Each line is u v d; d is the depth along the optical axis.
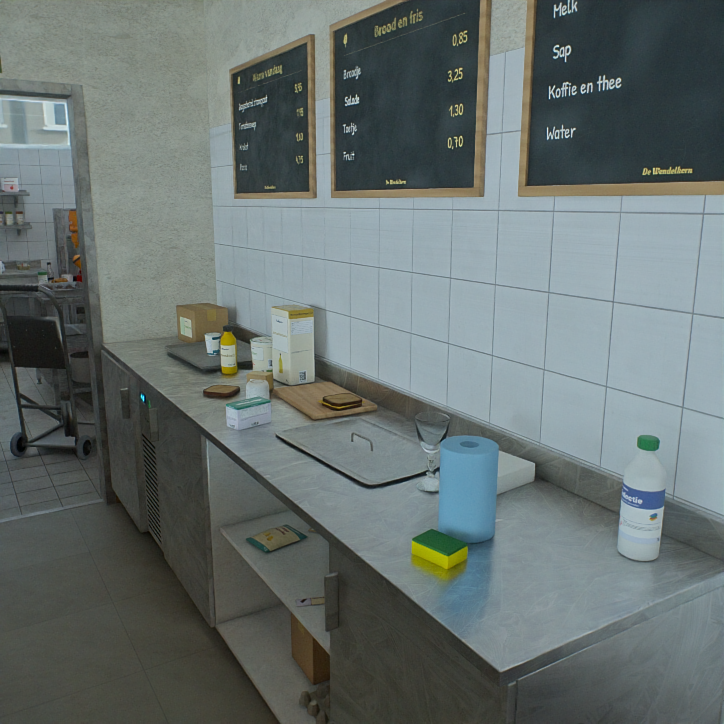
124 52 3.431
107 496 3.799
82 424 4.973
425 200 2.167
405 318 2.333
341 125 2.521
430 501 1.698
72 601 2.893
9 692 2.356
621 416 1.621
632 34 1.469
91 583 3.029
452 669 1.231
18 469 4.322
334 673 1.656
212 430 2.223
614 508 1.641
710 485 1.447
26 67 3.230
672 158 1.423
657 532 1.404
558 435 1.798
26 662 2.509
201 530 2.479
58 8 3.251
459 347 2.105
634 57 1.471
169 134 3.614
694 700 1.410
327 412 2.349
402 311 2.344
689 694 1.395
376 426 2.247
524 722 1.138
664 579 1.349
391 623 1.397
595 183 1.594
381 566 1.395
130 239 3.613
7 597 2.921
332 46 2.498
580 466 1.716
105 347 3.499
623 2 1.479
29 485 4.074
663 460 1.537
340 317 2.715
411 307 2.300
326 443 2.093
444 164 2.048
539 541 1.499
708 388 1.426
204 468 2.391
